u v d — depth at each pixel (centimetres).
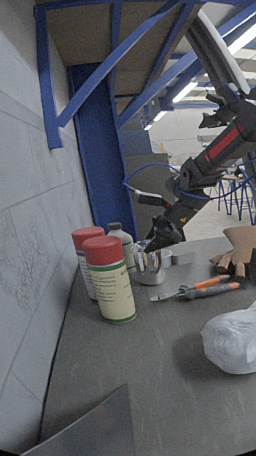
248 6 119.8
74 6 58.4
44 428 20.9
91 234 52.0
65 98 120.9
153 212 194.4
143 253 60.6
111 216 172.5
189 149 2121.4
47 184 65.9
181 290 56.6
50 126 70.3
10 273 34.5
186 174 56.8
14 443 14.9
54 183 74.2
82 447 12.9
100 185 166.3
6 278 32.8
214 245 86.8
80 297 61.2
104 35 93.1
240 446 14.8
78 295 62.4
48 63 63.7
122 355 38.0
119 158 162.1
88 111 151.9
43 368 33.5
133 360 36.4
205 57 95.5
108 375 33.0
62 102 109.3
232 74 85.0
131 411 24.6
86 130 155.6
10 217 38.9
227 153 42.3
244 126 36.2
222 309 48.2
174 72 141.3
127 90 206.3
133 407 25.4
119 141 147.1
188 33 93.7
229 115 73.9
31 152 54.9
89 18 73.3
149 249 59.9
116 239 45.6
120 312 47.2
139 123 181.8
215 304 50.6
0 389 20.0
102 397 27.9
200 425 20.2
